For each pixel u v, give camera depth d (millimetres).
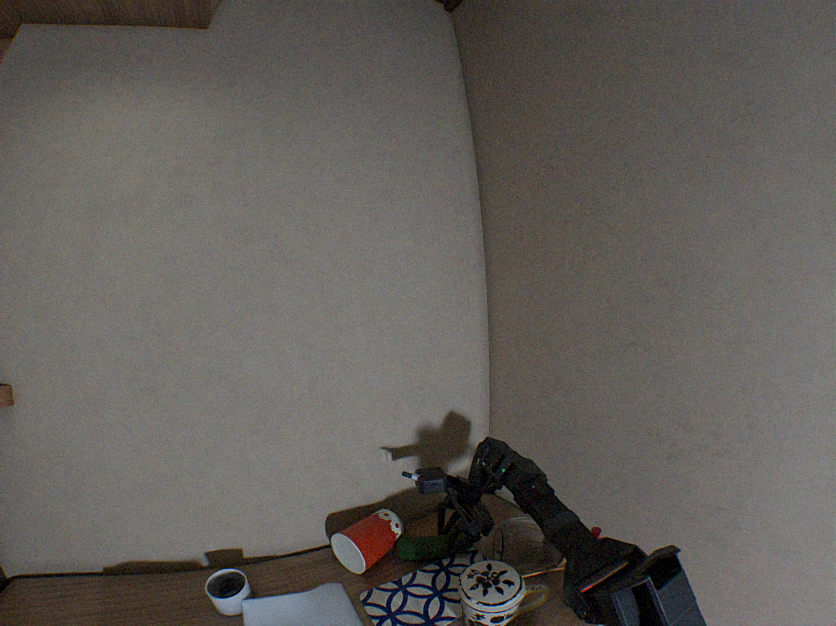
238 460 395
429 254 591
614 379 404
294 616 270
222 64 358
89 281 275
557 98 436
